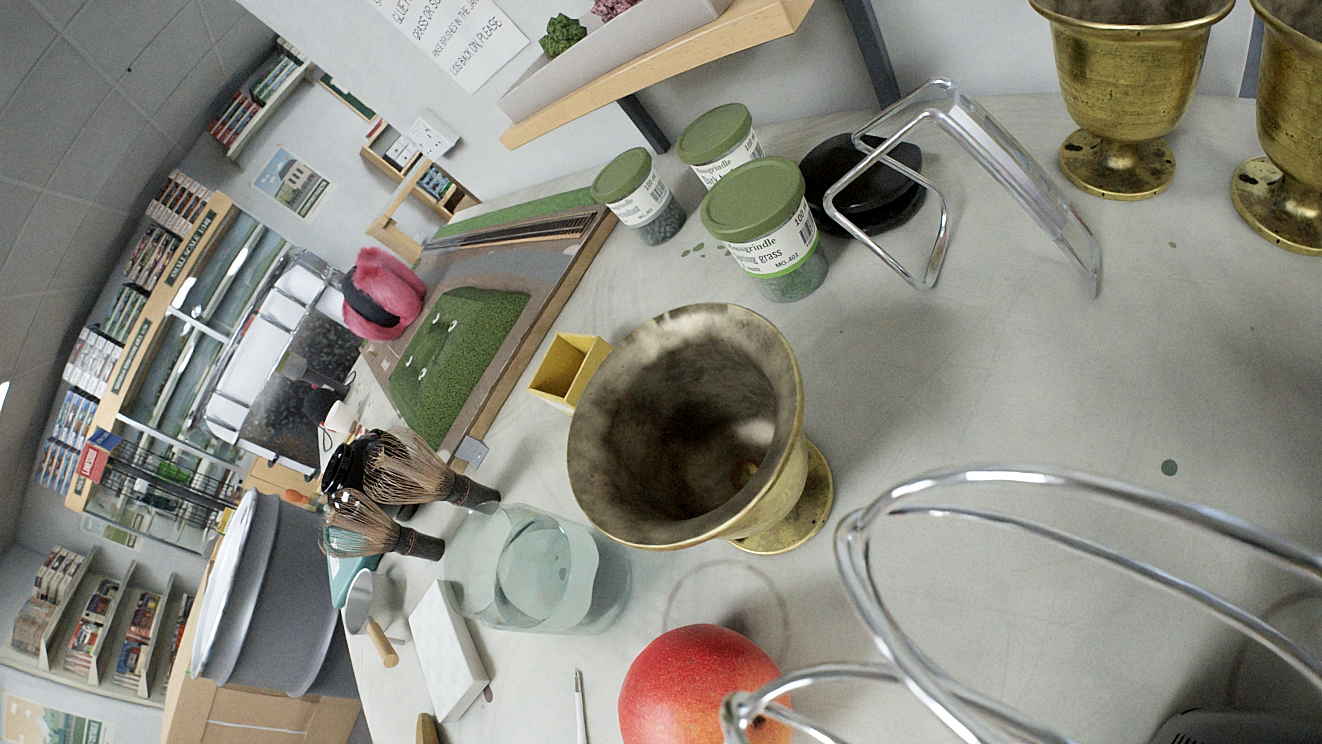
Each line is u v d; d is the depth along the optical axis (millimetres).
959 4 187
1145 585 87
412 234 3532
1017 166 119
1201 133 107
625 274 407
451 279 720
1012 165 120
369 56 595
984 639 120
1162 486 95
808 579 180
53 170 1023
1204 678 56
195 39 1444
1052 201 121
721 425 210
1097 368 130
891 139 141
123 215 1876
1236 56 77
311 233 3011
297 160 2790
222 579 1045
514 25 415
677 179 436
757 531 156
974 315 181
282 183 2769
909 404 187
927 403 181
